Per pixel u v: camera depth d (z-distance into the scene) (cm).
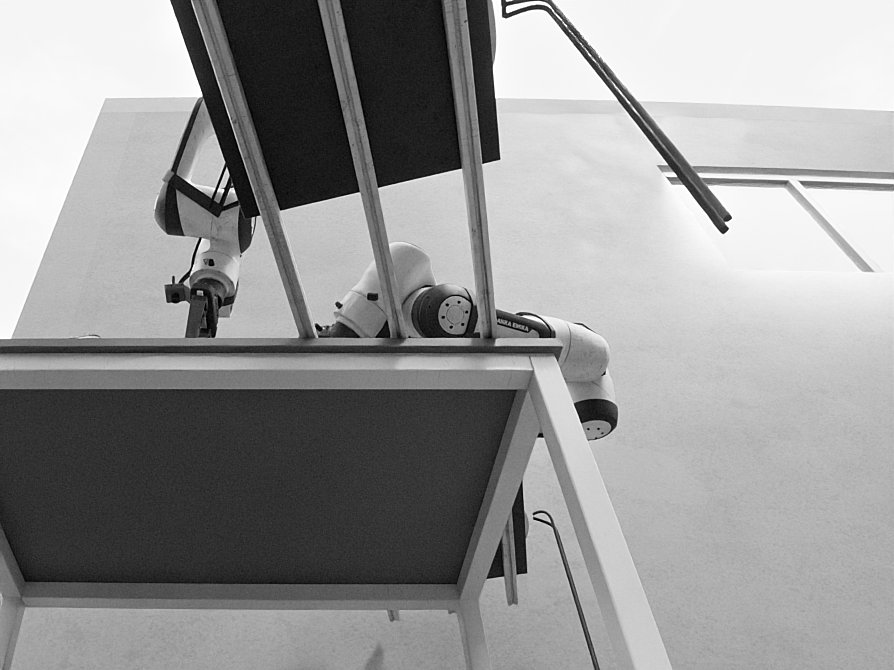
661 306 223.6
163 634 150.4
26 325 219.8
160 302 226.7
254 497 119.7
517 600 143.9
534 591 156.2
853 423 188.7
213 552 130.4
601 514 79.5
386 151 83.0
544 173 281.2
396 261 128.9
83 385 98.4
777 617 150.4
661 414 191.8
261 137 82.0
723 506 170.8
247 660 146.3
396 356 97.6
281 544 128.5
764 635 147.7
